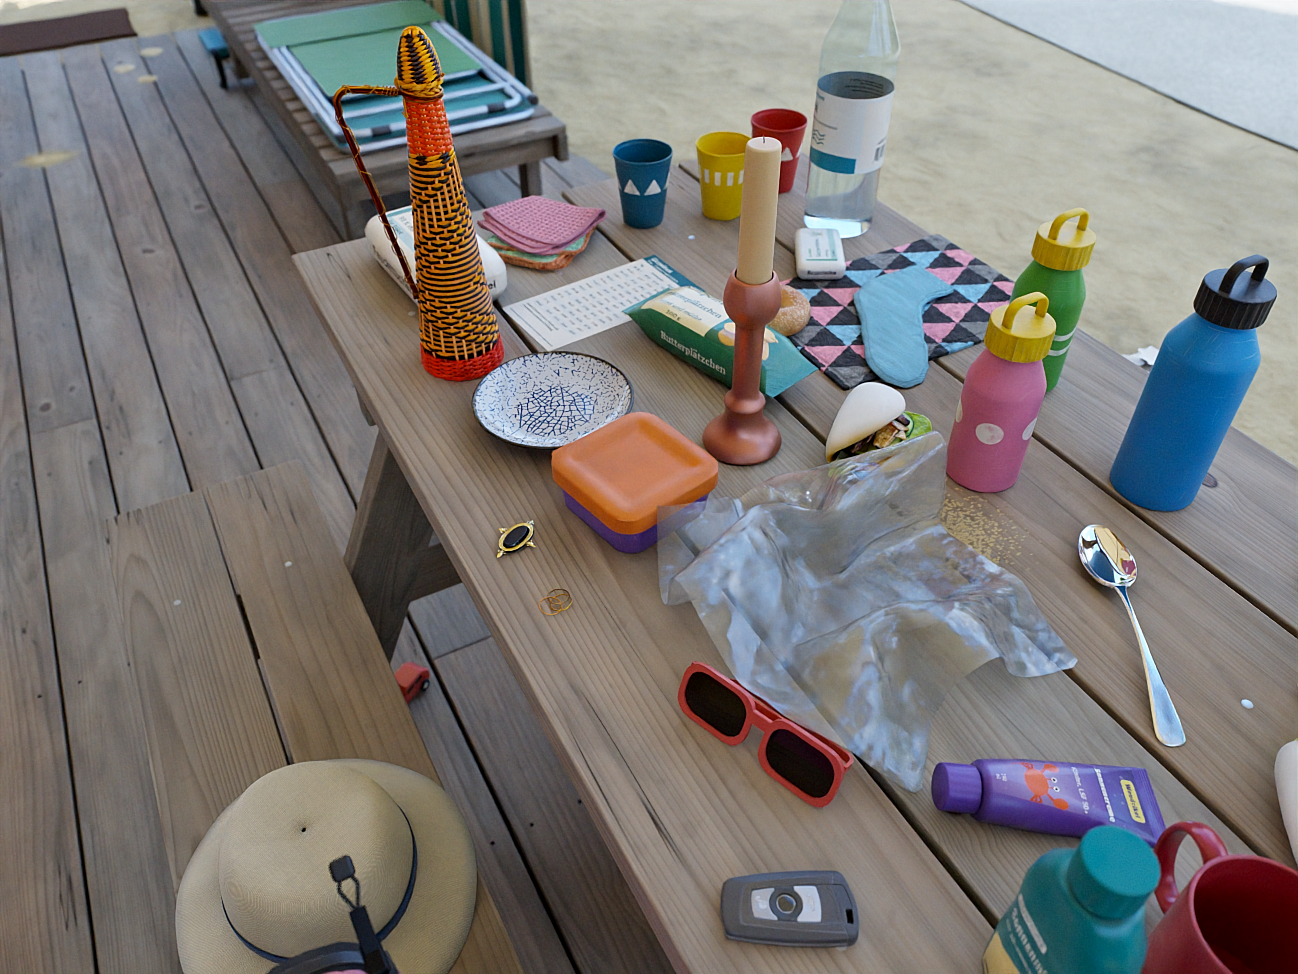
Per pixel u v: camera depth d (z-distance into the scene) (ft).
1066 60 12.559
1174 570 2.712
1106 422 3.190
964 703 2.395
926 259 3.936
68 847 4.776
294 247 9.101
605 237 4.162
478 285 3.225
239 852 2.799
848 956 1.955
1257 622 2.575
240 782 3.361
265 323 8.166
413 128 2.882
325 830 2.853
